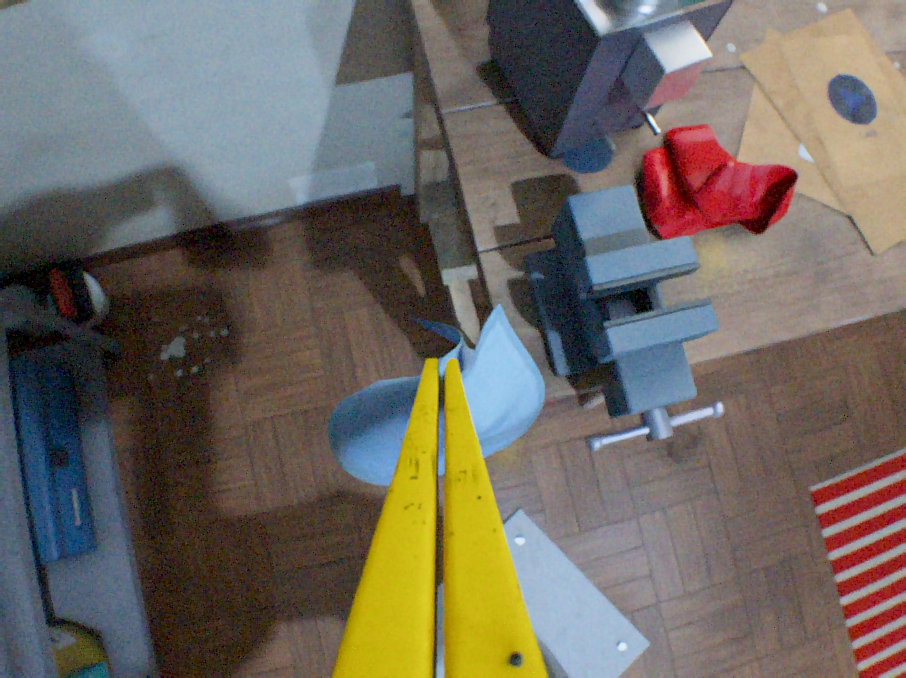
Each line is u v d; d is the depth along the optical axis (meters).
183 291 1.467
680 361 0.492
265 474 1.393
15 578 0.868
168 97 0.939
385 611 0.117
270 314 1.467
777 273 0.608
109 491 1.252
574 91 0.491
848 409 1.491
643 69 0.458
